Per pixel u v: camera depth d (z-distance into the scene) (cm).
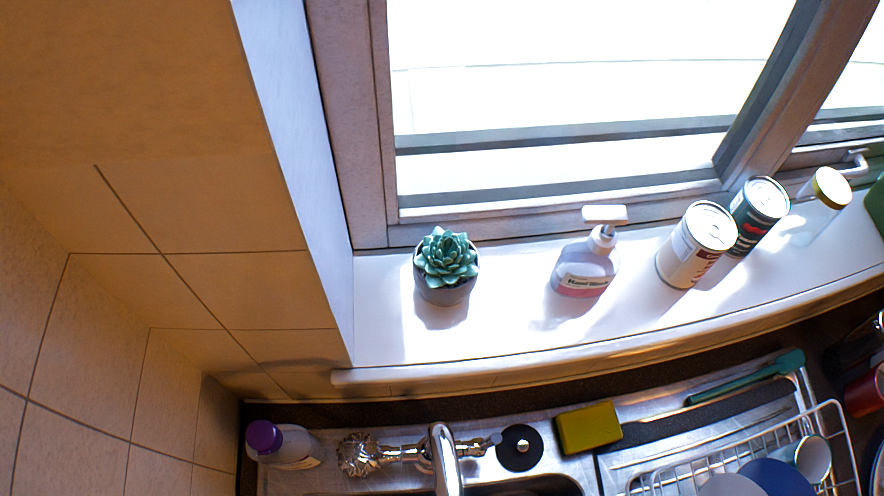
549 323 55.6
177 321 41.9
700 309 54.4
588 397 63.2
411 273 61.8
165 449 41.1
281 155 25.8
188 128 23.0
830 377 56.7
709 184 60.5
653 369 64.8
